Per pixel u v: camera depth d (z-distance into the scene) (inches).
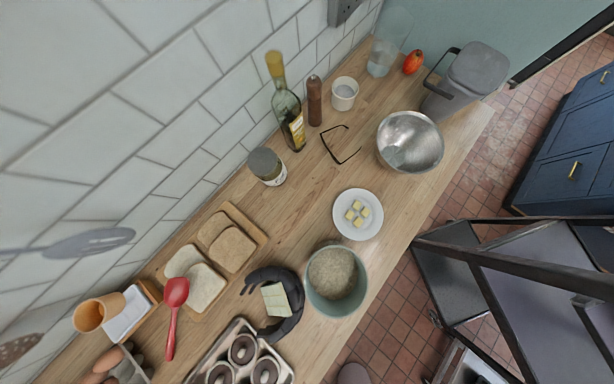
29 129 6.60
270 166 14.67
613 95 46.47
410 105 22.20
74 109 7.18
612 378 23.11
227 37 10.11
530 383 23.69
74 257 8.89
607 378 23.11
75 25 5.99
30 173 7.34
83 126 7.71
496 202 55.35
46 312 12.05
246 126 16.38
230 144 16.19
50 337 13.72
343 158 20.41
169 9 7.54
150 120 9.66
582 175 39.67
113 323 15.08
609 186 34.35
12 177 7.02
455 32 20.35
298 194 19.36
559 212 42.20
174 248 17.94
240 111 14.58
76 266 11.66
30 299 10.63
